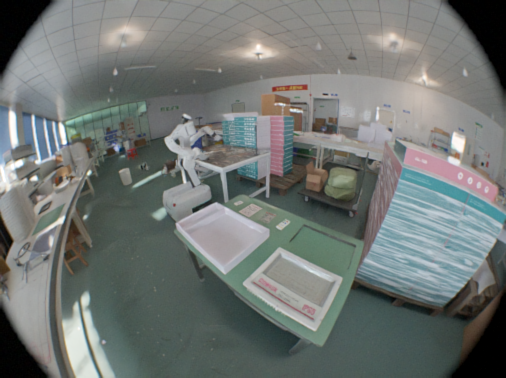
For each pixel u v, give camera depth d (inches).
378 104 224.49
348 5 49.66
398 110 199.99
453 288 14.76
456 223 15.97
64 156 96.64
